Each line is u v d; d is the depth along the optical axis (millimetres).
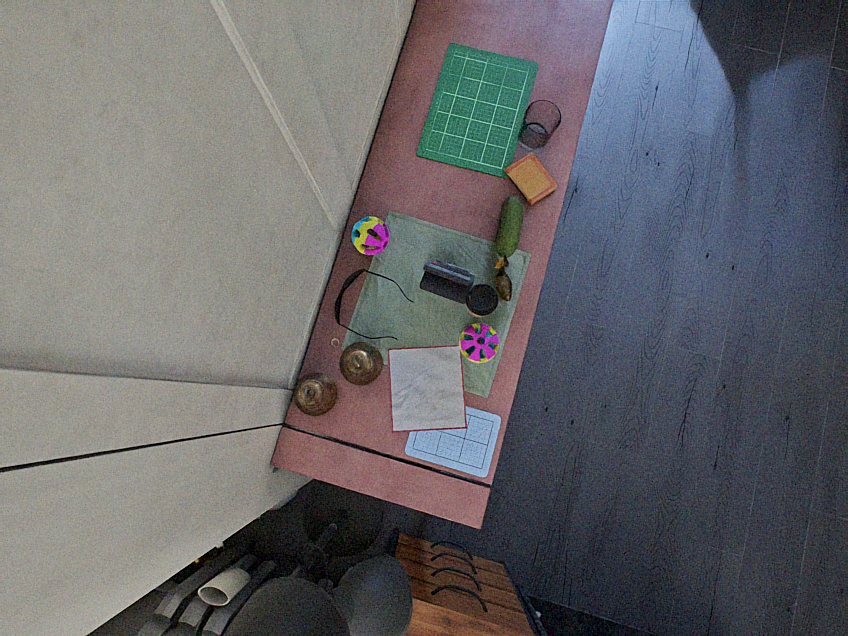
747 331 1860
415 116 1216
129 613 1528
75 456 471
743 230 1921
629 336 1872
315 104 797
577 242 1934
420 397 1108
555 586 1745
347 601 1005
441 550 1658
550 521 1779
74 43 350
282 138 728
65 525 471
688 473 1789
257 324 828
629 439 1814
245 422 878
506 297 1099
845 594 1711
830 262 1891
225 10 501
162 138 469
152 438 584
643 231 1933
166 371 588
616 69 2042
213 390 712
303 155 805
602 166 1979
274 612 624
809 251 1900
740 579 1729
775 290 1881
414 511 1799
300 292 1008
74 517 481
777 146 1969
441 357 1121
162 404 585
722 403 1823
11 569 418
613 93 2026
